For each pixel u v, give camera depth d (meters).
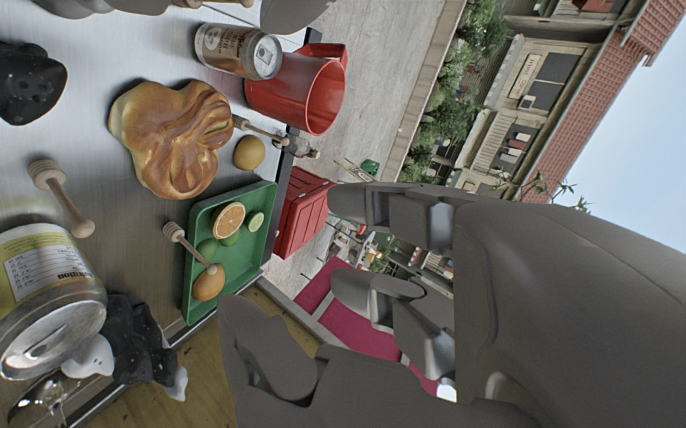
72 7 0.165
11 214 0.211
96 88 0.227
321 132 0.371
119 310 0.300
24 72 0.119
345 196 0.143
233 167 0.418
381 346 0.651
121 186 0.278
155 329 0.338
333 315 0.706
